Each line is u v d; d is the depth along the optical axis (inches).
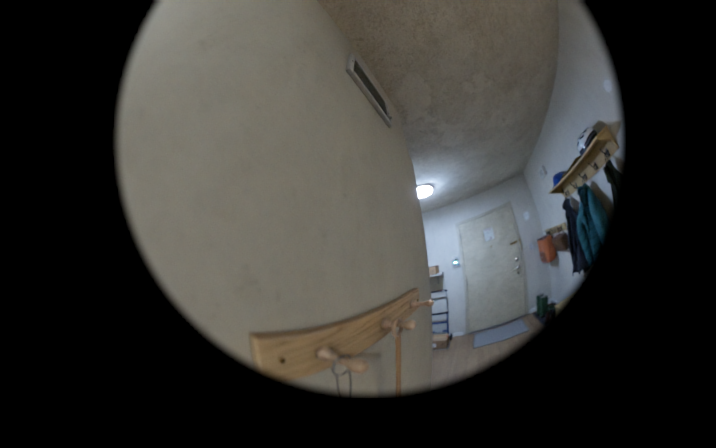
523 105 37.35
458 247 77.70
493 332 23.12
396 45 28.22
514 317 24.01
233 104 5.61
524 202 66.41
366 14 23.54
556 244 27.50
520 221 62.04
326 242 7.62
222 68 5.19
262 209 5.42
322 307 4.92
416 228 21.69
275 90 8.39
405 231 17.65
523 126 44.60
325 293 5.63
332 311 5.15
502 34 22.99
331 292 5.94
